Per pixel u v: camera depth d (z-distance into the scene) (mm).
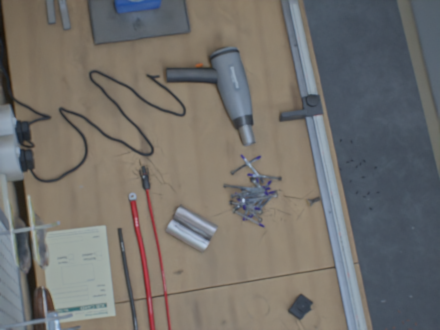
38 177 2058
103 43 2193
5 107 1861
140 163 2133
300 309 2049
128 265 2069
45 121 2135
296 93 2217
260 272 2096
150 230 2095
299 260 2113
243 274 2091
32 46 2179
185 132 2163
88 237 2076
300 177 2164
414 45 695
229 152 2162
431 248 3089
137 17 2221
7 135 1846
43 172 2104
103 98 2164
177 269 2079
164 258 2082
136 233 2081
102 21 2209
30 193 2088
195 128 2168
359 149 3152
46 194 2092
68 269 2053
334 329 2080
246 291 2082
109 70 2183
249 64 2224
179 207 2085
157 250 2085
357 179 3124
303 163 2174
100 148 2132
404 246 3081
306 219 2139
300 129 2195
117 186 2113
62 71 2171
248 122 2133
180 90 2189
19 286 1645
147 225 2097
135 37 2196
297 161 2173
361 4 3295
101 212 2094
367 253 3061
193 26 2234
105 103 2161
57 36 2192
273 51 2239
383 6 3302
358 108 3191
